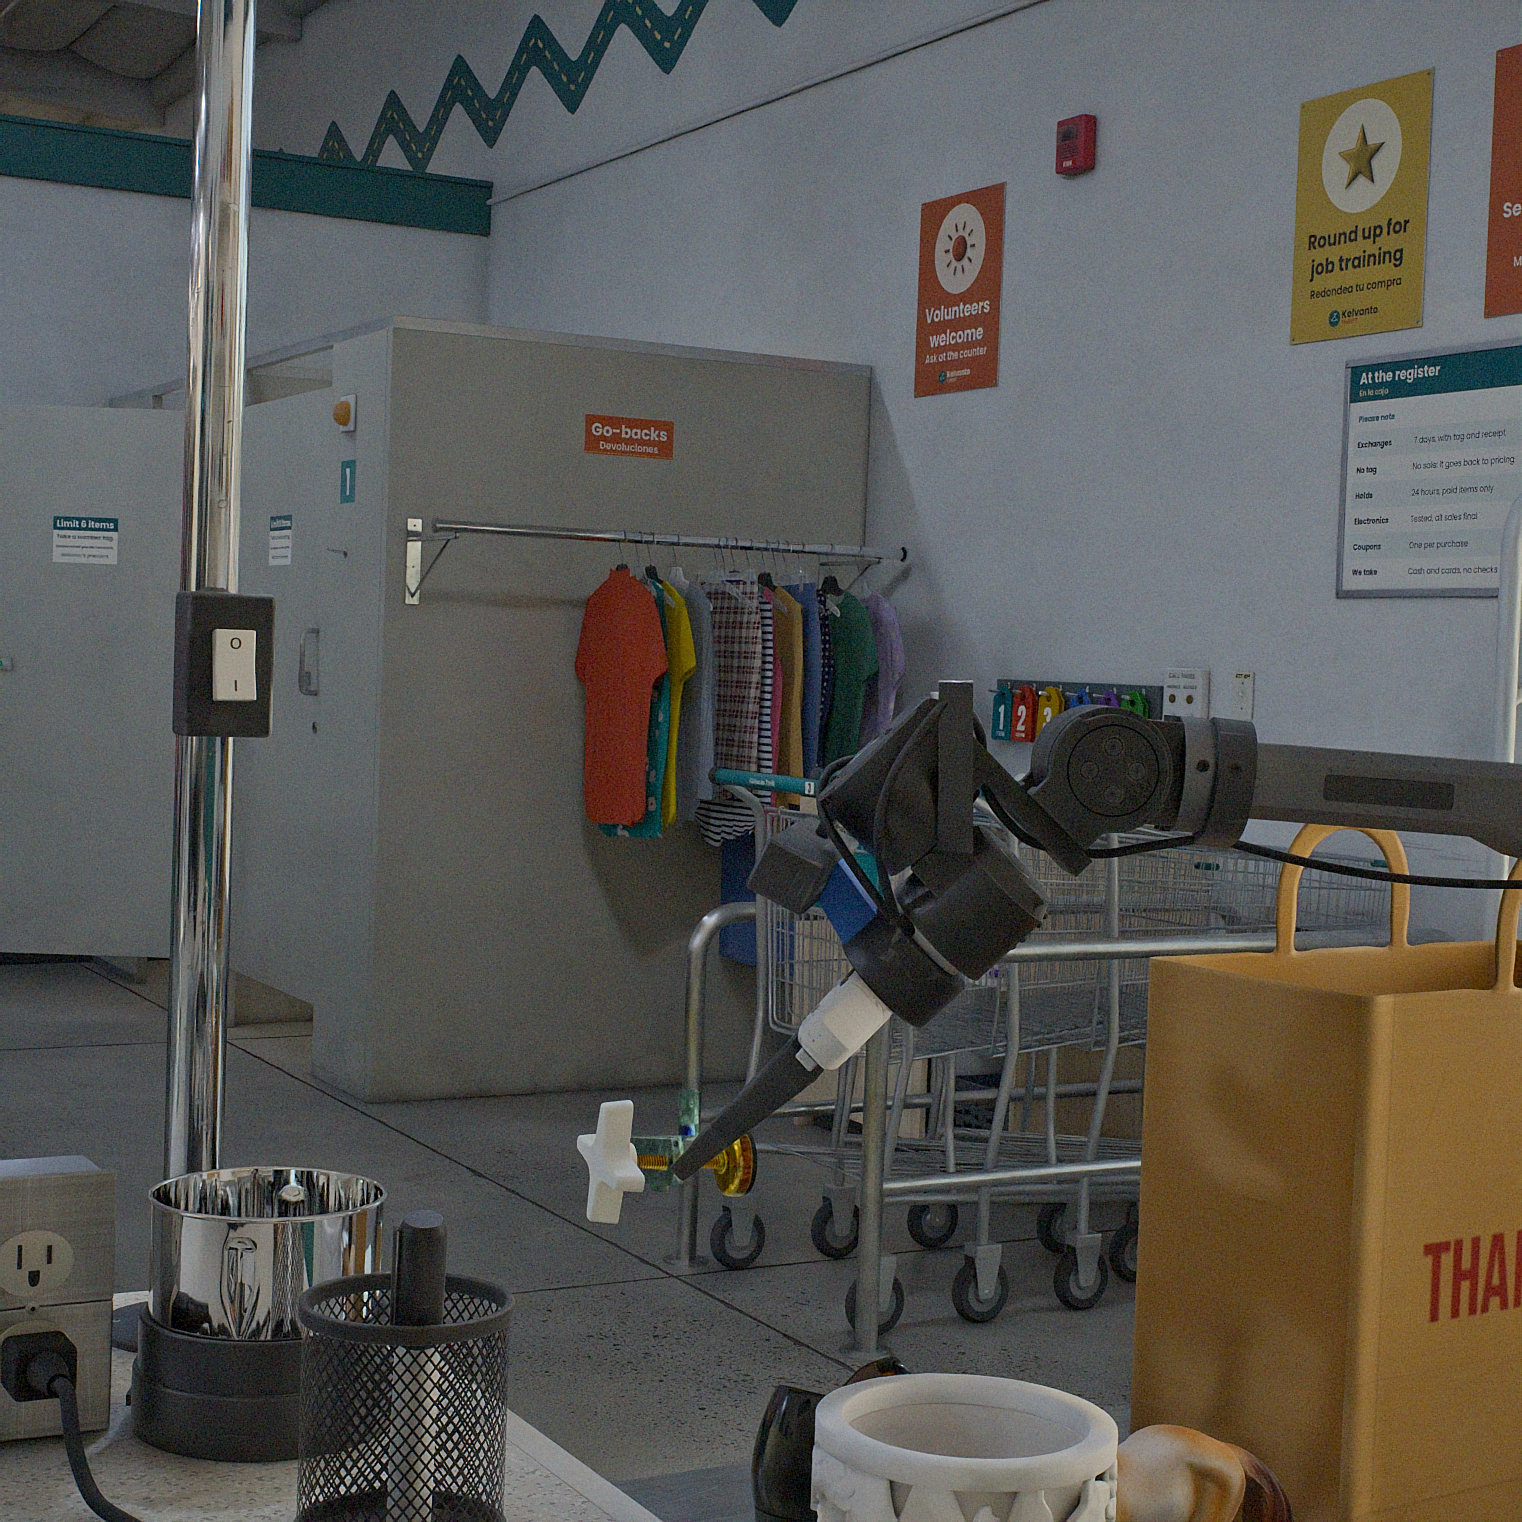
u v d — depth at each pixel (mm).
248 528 7570
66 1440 964
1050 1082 4719
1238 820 1132
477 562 6633
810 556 7147
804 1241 5179
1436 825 1136
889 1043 4500
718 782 4838
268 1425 1020
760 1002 4932
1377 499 5355
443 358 6556
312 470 7044
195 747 1187
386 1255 4932
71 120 15292
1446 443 5176
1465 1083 1243
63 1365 1002
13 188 8892
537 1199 5483
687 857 6996
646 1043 6960
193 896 1189
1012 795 1130
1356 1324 1206
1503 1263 1266
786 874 1108
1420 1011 1222
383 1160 5838
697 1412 3982
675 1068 7010
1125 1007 5198
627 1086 6937
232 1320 1024
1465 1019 1241
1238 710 5749
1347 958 1415
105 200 9056
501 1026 6736
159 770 7856
